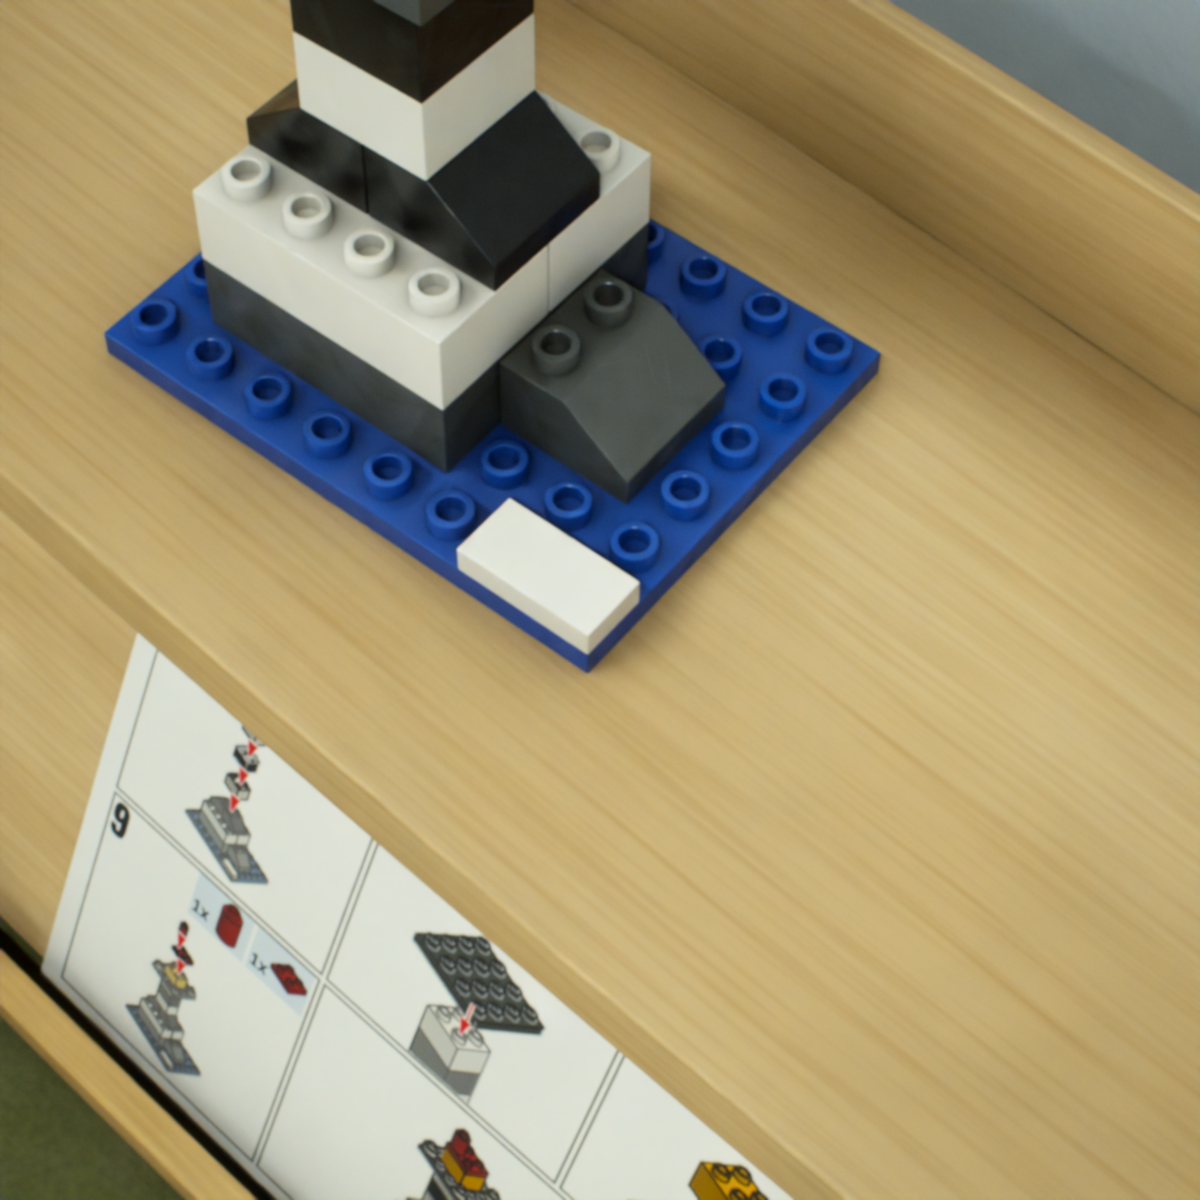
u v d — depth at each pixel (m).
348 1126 0.810
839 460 0.515
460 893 0.466
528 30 0.469
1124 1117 0.435
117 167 0.559
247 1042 0.829
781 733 0.478
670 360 0.503
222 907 0.819
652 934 0.453
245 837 0.803
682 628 0.491
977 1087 0.437
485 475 0.500
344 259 0.483
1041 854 0.464
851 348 0.519
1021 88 0.507
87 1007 0.877
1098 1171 0.429
